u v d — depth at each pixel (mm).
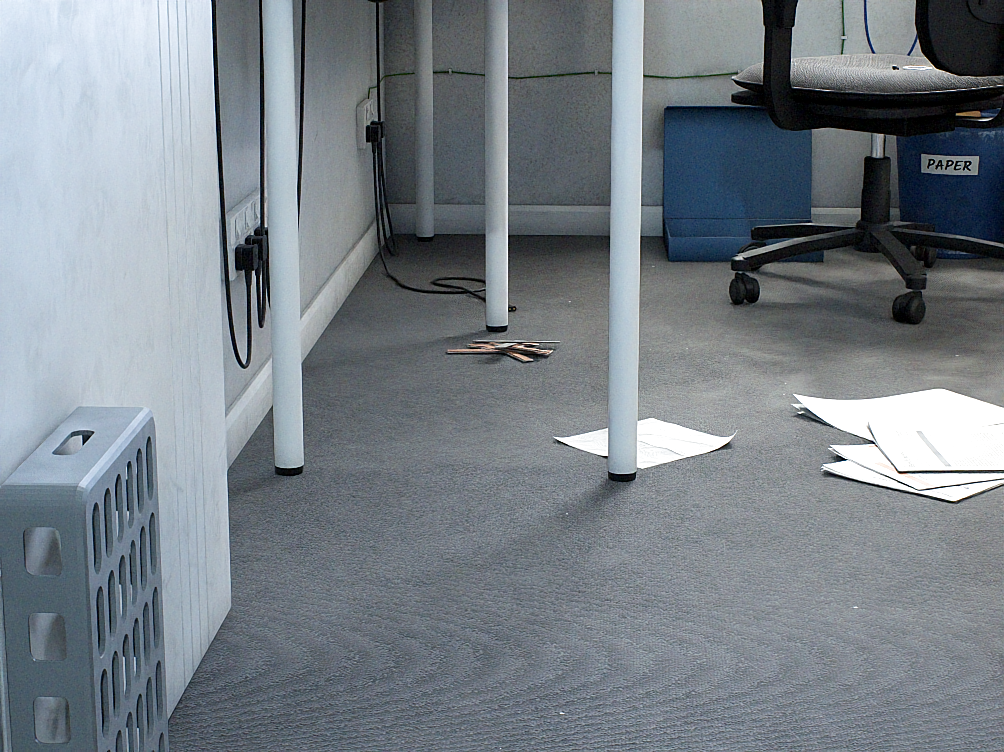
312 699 2091
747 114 4665
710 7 4635
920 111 3819
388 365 3507
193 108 2093
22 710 1454
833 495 2773
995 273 4304
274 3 2712
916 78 3826
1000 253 4049
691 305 3990
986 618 2315
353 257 4168
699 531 2622
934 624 2297
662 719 2040
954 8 3684
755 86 3977
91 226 1708
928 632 2273
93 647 1450
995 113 4581
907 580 2440
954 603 2363
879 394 3308
